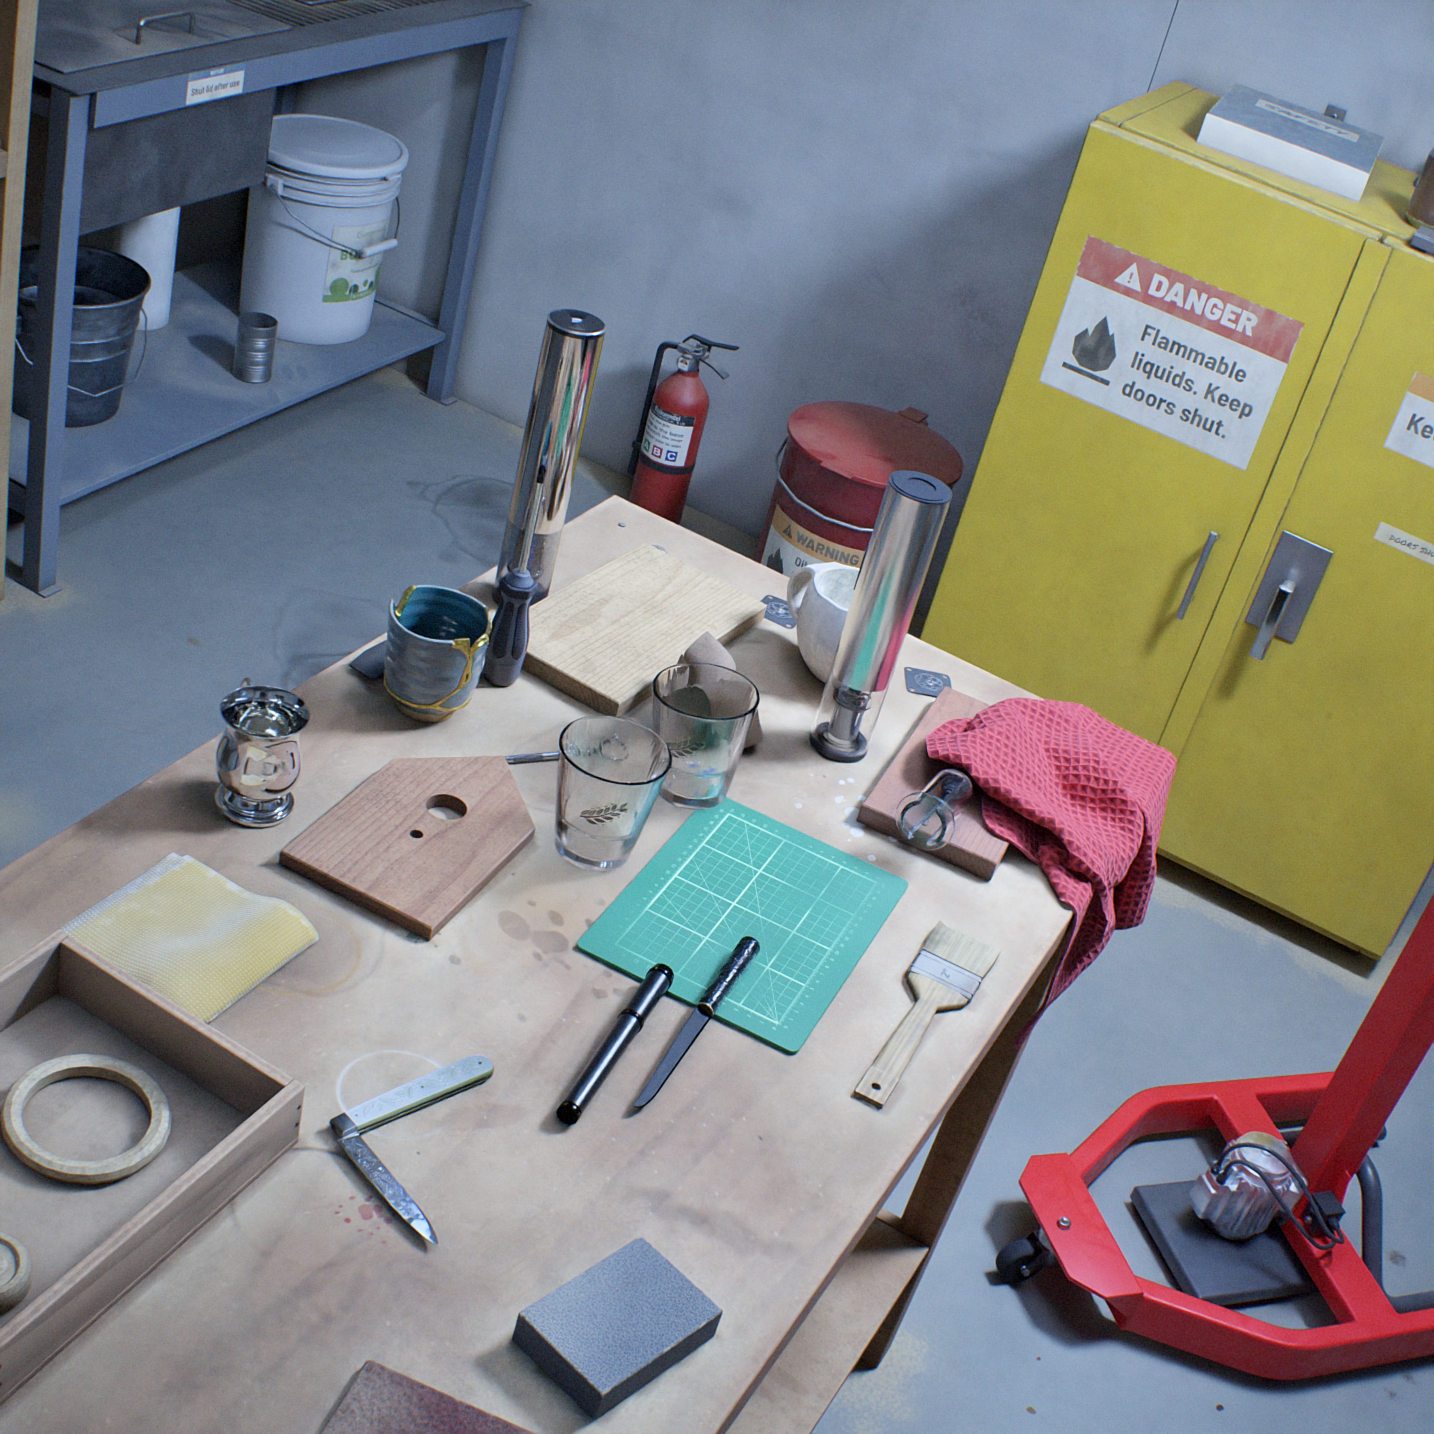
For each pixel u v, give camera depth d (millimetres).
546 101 3646
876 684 1607
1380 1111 2344
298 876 1362
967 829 1575
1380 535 2740
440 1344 1060
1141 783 1726
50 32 2803
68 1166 1075
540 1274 1119
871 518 3251
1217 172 2647
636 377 3799
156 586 3177
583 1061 1277
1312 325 2668
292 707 1397
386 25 3229
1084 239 2774
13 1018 1167
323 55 3084
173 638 3065
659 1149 1227
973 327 3429
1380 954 3001
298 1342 1037
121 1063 1151
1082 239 2776
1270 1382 2298
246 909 1303
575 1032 1298
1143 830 1689
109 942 1254
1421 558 2724
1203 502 2849
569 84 3609
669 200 3610
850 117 3377
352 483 3621
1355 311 2627
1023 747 1661
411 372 4053
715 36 3433
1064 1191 2369
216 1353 1017
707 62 3461
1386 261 2580
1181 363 2780
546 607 1708
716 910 1437
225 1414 987
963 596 3101
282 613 3200
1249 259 2673
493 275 3861
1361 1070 2318
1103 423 2874
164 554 3263
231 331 3690
